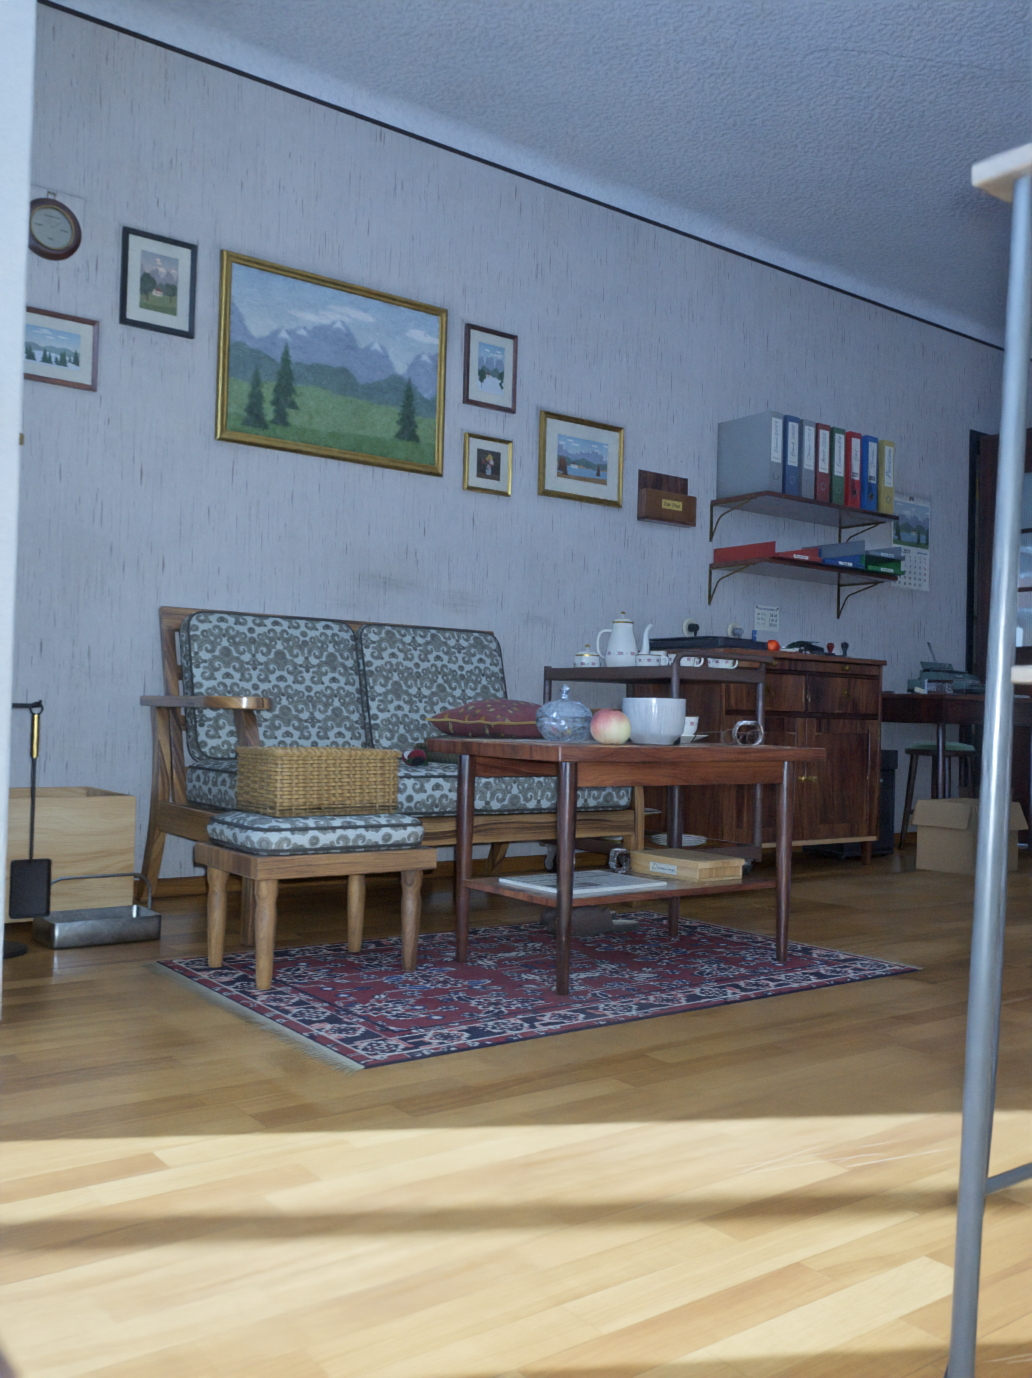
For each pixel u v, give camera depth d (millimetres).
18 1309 1117
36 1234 1275
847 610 5442
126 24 3480
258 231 3727
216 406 3634
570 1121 1675
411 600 4057
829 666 4614
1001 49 3577
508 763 2772
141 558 3505
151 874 3389
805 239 5025
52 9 3358
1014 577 945
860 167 4360
